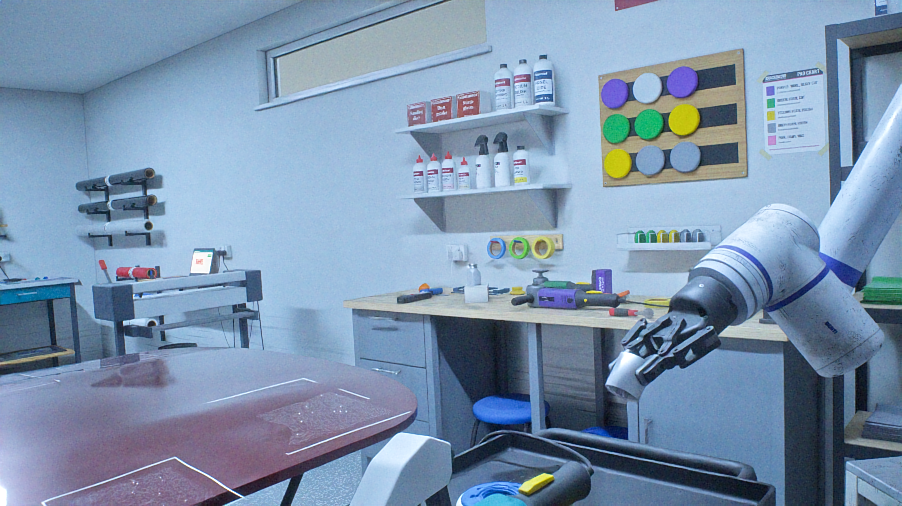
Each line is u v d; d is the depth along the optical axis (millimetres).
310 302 4454
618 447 1102
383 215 3930
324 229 4297
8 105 6163
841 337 860
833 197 2020
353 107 4028
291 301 4593
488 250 3355
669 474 990
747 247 875
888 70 2244
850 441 2064
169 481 1114
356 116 4017
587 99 3007
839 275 977
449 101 3321
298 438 1318
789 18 2435
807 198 2447
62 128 6526
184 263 5538
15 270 6215
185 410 1467
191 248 5442
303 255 4463
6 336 6156
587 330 3101
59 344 6507
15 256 6215
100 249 6660
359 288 4120
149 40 4944
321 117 4231
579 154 3056
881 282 2145
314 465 1230
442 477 481
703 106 2659
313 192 4342
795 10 2420
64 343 6542
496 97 3138
